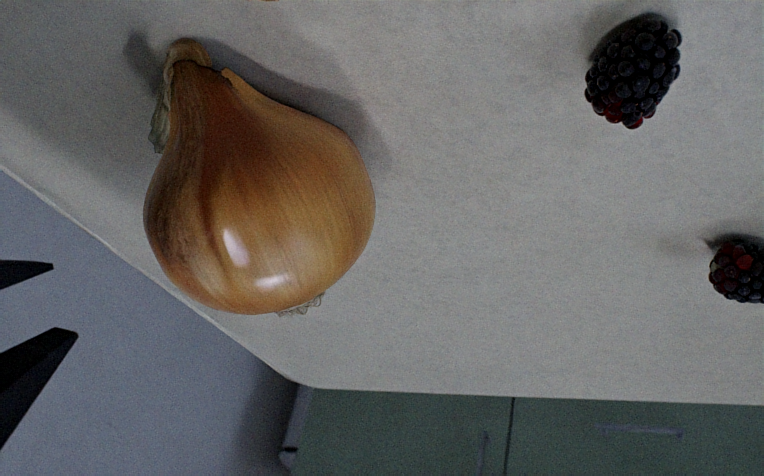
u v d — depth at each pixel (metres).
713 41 0.180
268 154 0.198
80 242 1.753
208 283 0.201
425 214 0.277
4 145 0.302
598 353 0.349
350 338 0.403
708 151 0.213
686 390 0.365
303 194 0.197
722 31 0.177
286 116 0.212
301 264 0.200
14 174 0.337
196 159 0.201
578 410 1.659
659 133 0.212
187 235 0.196
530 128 0.222
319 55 0.215
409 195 0.268
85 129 0.278
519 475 1.638
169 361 1.976
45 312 1.656
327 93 0.229
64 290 1.704
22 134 0.291
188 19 0.214
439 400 1.836
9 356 0.176
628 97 0.175
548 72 0.201
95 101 0.260
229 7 0.206
